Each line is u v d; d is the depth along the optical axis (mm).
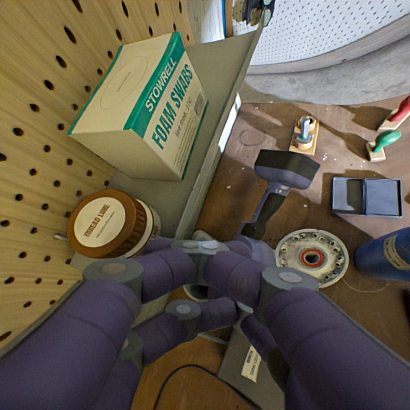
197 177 196
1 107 144
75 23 178
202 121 234
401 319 365
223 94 239
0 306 170
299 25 1503
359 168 471
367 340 53
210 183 581
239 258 100
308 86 1638
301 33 1528
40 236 188
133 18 222
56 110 172
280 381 90
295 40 1558
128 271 81
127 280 75
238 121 623
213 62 268
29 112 156
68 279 224
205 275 102
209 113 235
